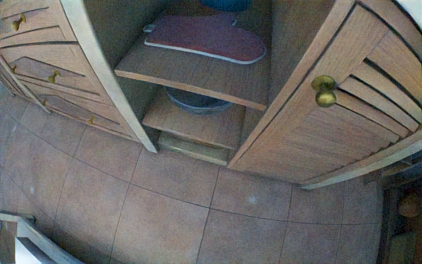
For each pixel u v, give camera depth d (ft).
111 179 2.447
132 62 1.085
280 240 2.373
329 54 0.585
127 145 2.726
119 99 1.352
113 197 2.334
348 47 0.518
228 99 1.094
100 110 1.781
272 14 1.594
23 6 0.429
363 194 2.844
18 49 0.825
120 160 2.602
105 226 2.109
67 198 2.136
